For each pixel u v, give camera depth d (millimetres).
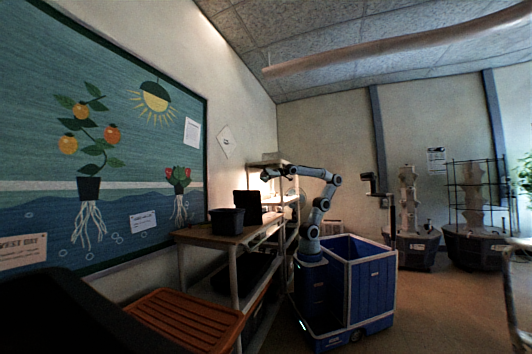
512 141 1955
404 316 1216
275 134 3358
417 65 2144
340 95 2998
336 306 1126
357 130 2875
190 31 1286
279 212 1621
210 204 1461
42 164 516
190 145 1260
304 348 1057
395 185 2616
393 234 1141
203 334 577
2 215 425
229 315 685
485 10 1304
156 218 970
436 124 2378
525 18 1069
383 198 2647
